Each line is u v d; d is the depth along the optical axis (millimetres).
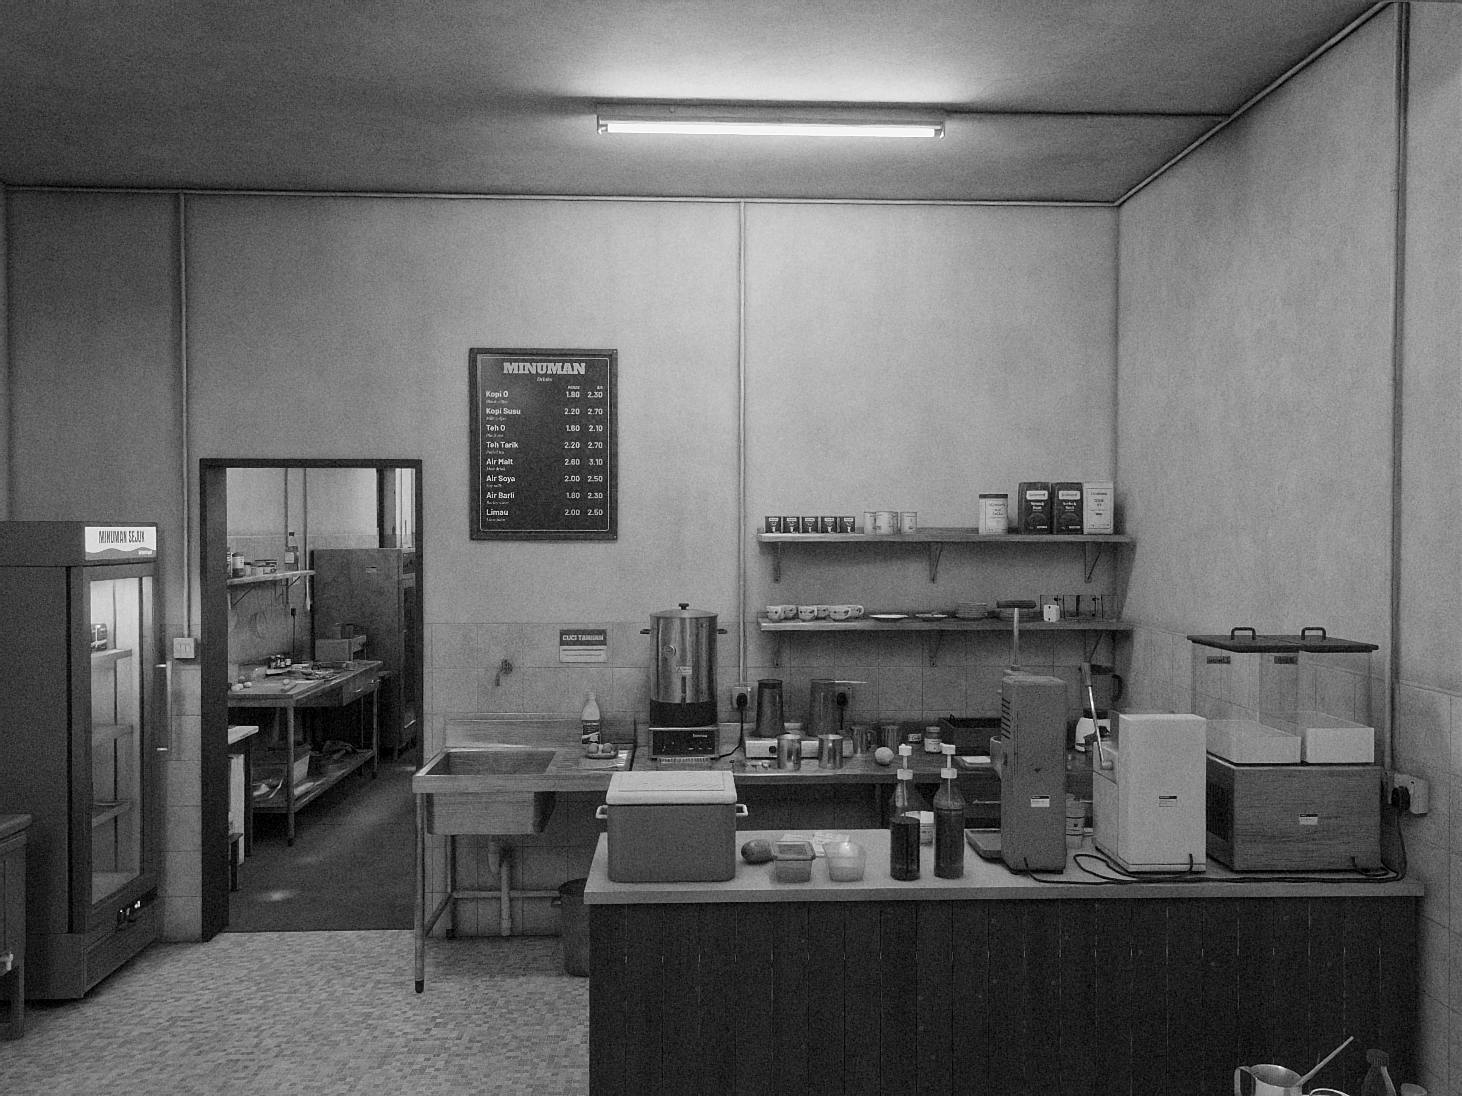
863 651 4993
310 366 4877
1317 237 3443
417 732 4910
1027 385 5008
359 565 8658
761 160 4430
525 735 4919
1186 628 4328
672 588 4959
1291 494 3584
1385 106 3117
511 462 4912
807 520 4815
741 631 4947
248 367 4866
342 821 6884
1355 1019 2916
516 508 4916
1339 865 2969
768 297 4953
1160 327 4566
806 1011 2857
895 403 4985
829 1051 2861
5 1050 3894
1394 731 3061
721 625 4965
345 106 3878
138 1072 3729
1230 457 3982
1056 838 2947
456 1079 3670
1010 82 3661
